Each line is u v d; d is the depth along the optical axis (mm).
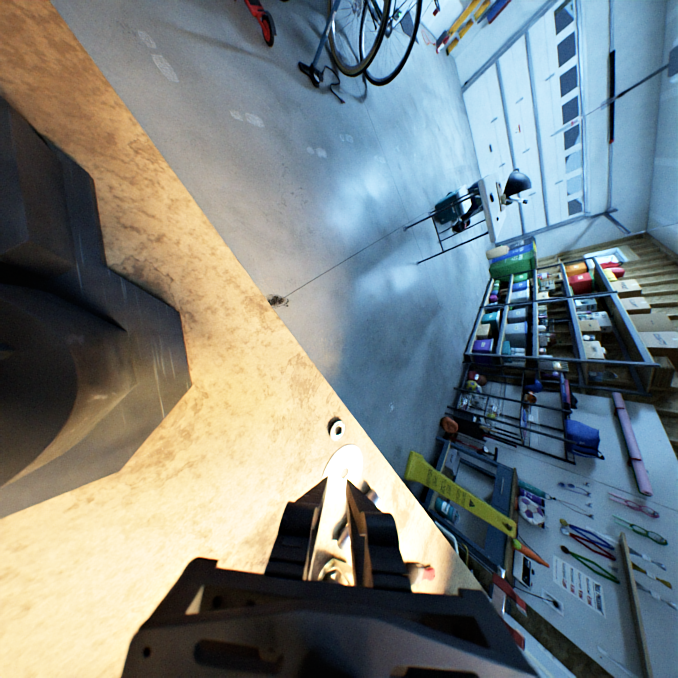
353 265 1577
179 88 853
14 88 123
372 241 1766
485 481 2120
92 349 107
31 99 128
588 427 1756
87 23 668
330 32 1459
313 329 1286
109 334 125
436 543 509
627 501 1495
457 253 3425
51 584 123
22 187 98
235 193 1001
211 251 200
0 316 79
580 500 1652
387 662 53
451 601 71
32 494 117
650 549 1296
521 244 5380
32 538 120
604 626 1168
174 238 180
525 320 3328
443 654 54
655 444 1677
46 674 118
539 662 941
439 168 3105
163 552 162
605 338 2794
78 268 135
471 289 3899
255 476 217
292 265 1207
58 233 121
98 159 149
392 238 1996
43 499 119
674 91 2845
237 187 1009
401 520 404
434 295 2622
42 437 84
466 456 2427
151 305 161
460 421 2522
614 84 3345
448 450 2225
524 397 2318
